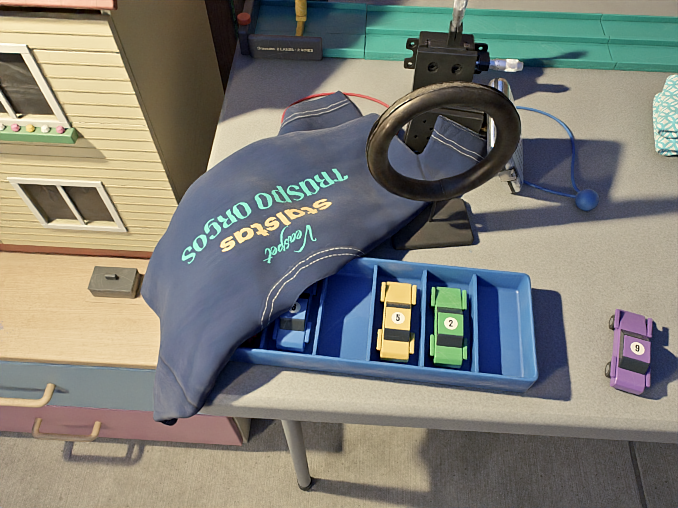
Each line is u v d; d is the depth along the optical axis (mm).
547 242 551
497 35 703
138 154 632
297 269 484
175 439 1107
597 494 1123
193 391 454
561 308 513
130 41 538
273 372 480
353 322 502
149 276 554
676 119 586
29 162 655
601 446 1172
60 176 674
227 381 475
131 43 541
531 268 536
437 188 503
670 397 470
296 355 456
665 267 537
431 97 418
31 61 526
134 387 850
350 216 519
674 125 584
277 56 685
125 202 710
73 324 788
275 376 478
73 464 1149
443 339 470
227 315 459
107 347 770
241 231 506
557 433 483
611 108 650
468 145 563
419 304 511
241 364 484
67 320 791
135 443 1171
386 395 470
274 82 670
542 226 561
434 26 721
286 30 713
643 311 512
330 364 463
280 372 480
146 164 646
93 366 790
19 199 718
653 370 482
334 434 1183
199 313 470
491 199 579
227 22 1054
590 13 724
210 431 1040
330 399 468
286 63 688
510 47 700
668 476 1141
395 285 508
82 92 559
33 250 845
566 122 638
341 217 515
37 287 819
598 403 467
